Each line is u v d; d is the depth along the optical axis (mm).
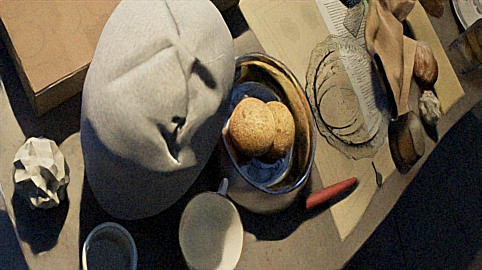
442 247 1373
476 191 1421
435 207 1404
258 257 626
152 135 430
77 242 628
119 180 495
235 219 580
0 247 1373
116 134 445
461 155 1452
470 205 1408
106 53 451
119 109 436
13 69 669
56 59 668
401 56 660
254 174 641
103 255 619
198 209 609
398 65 655
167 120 426
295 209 637
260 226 633
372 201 641
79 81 629
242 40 682
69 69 665
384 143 659
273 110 616
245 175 589
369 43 642
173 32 426
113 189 525
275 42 683
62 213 635
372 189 643
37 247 627
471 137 1471
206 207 606
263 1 696
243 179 597
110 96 441
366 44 656
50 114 658
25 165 577
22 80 635
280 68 625
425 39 708
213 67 434
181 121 429
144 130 430
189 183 508
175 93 420
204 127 440
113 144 450
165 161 440
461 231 1386
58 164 588
